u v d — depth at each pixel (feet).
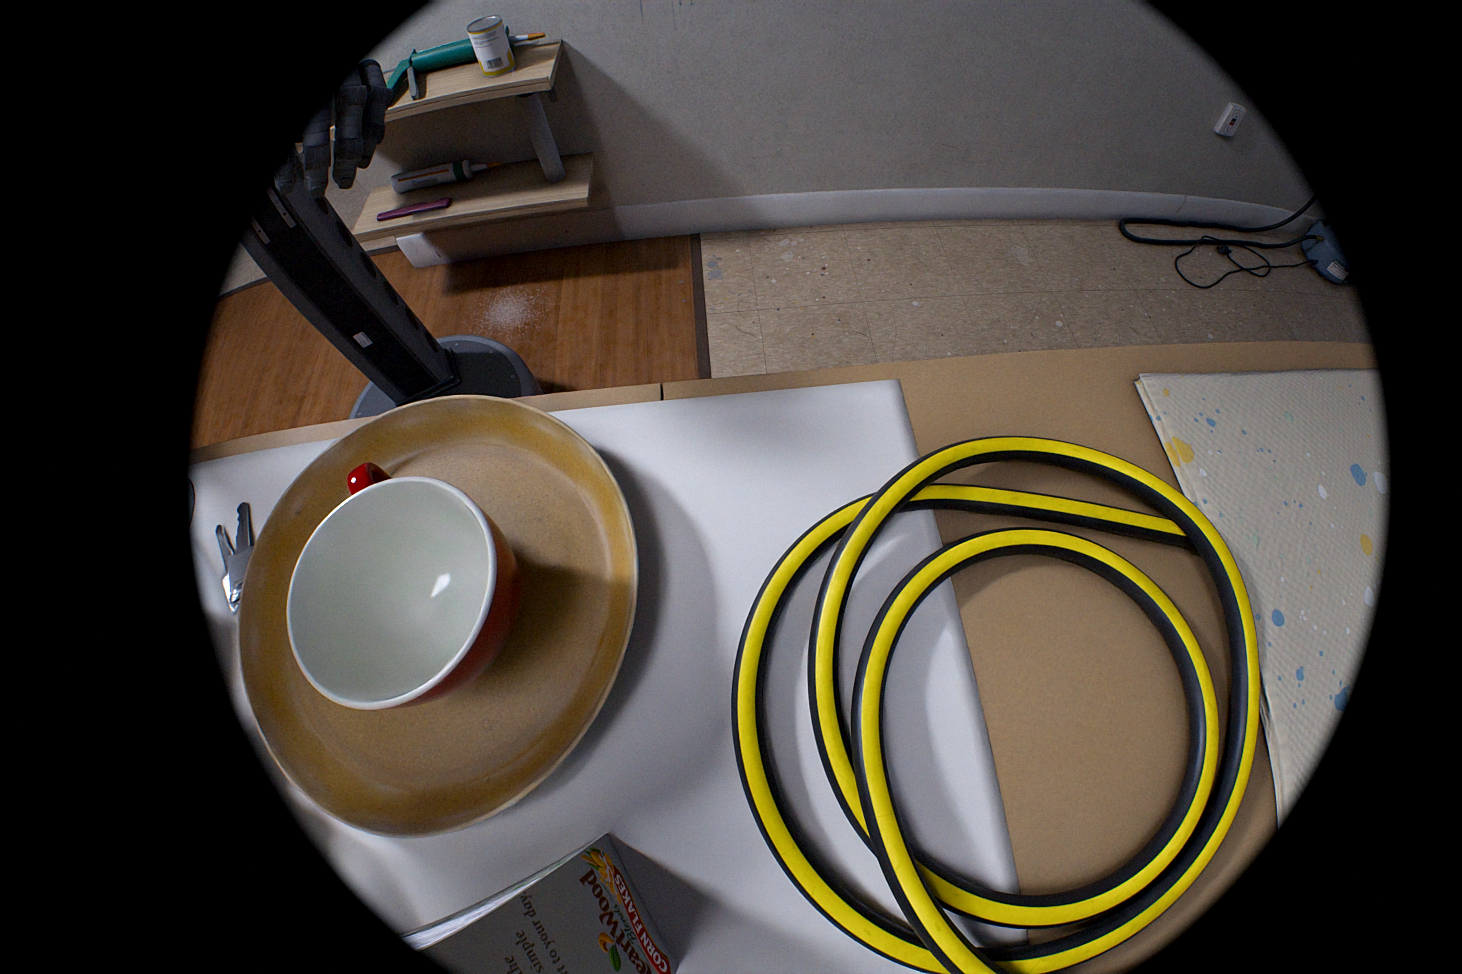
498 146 4.089
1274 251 5.676
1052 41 3.791
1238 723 0.833
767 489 1.037
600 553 0.952
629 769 0.824
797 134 4.441
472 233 4.784
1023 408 1.137
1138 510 1.044
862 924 0.698
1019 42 3.804
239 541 0.924
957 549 0.944
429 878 0.730
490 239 4.888
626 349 4.619
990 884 0.764
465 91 3.046
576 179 4.137
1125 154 4.868
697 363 4.579
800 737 0.854
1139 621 0.949
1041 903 0.715
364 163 0.820
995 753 0.850
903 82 4.089
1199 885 0.747
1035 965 0.669
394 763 0.786
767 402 1.121
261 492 0.994
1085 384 1.172
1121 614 0.954
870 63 3.917
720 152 4.508
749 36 3.624
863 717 0.803
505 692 0.844
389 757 0.789
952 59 3.927
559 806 0.794
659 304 4.844
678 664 0.896
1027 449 1.015
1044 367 1.187
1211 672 0.909
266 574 0.861
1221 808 0.768
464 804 0.746
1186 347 1.236
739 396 1.125
